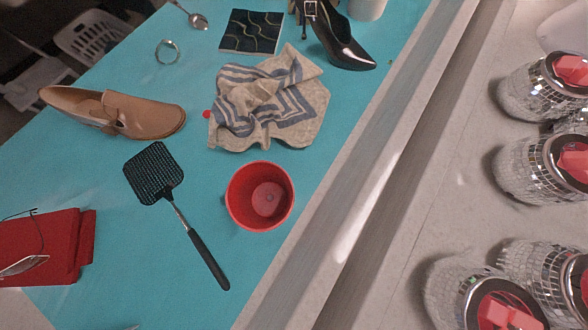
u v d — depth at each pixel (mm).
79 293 325
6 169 399
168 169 383
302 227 349
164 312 314
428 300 278
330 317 290
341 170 373
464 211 350
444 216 348
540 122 400
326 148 394
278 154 393
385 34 484
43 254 308
